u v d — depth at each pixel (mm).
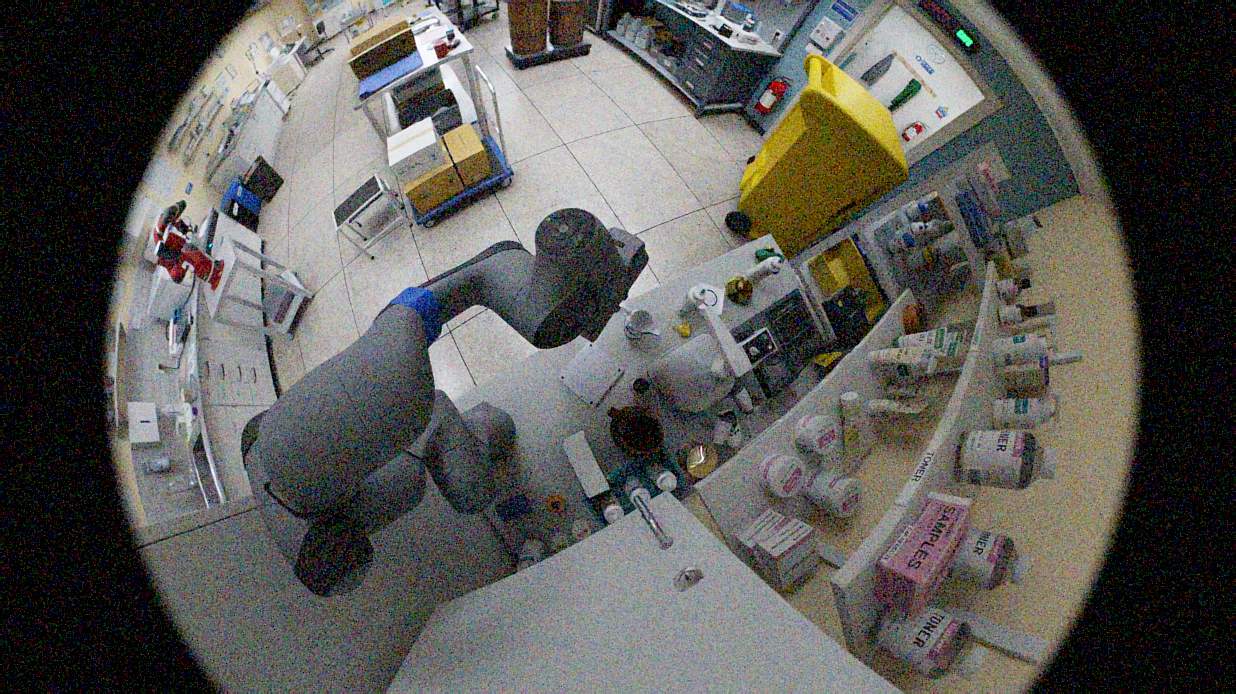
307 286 1448
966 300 624
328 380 155
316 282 1469
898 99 1745
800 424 465
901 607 116
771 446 464
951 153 782
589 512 849
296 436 125
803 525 361
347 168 1542
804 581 351
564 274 318
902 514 158
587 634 202
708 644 143
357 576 162
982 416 205
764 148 1749
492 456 727
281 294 1184
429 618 304
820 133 956
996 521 146
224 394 708
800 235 1702
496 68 1846
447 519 612
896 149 802
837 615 252
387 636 227
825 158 1074
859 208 1206
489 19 1896
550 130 1871
